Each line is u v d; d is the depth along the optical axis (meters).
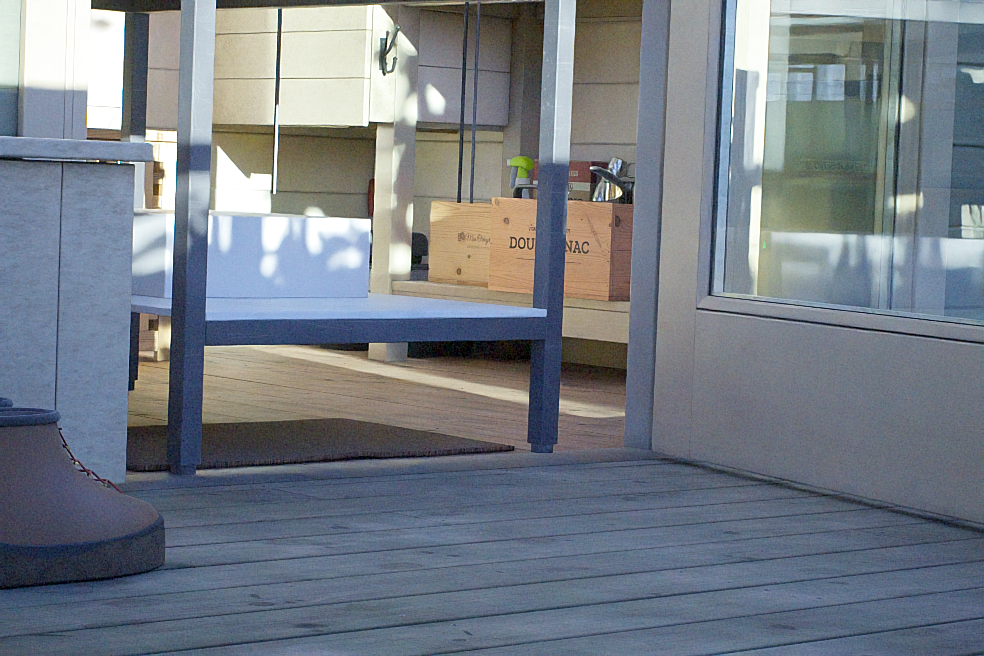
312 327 3.547
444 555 2.833
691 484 3.598
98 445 2.846
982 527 3.261
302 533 2.955
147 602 2.451
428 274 5.718
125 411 2.867
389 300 3.932
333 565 2.729
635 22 5.746
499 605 2.515
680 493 3.489
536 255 3.867
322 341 3.561
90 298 2.826
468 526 3.072
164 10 4.601
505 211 5.373
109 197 2.833
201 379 3.425
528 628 2.391
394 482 3.484
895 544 3.063
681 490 3.529
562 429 4.321
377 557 2.798
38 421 2.507
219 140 6.157
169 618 2.368
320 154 6.362
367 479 3.508
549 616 2.461
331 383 5.064
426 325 3.689
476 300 5.481
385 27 5.638
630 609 2.521
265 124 5.901
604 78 5.823
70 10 3.183
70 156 2.771
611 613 2.493
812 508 3.381
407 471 3.595
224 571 2.659
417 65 5.707
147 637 2.270
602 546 2.951
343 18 5.667
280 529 2.980
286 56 5.831
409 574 2.685
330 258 3.931
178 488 3.328
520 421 4.431
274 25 5.866
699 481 3.639
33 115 3.158
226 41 6.013
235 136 6.187
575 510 3.264
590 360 5.866
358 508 3.200
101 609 2.402
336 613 2.432
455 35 5.832
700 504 3.377
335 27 5.690
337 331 3.578
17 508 2.499
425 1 4.063
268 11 5.883
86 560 2.552
